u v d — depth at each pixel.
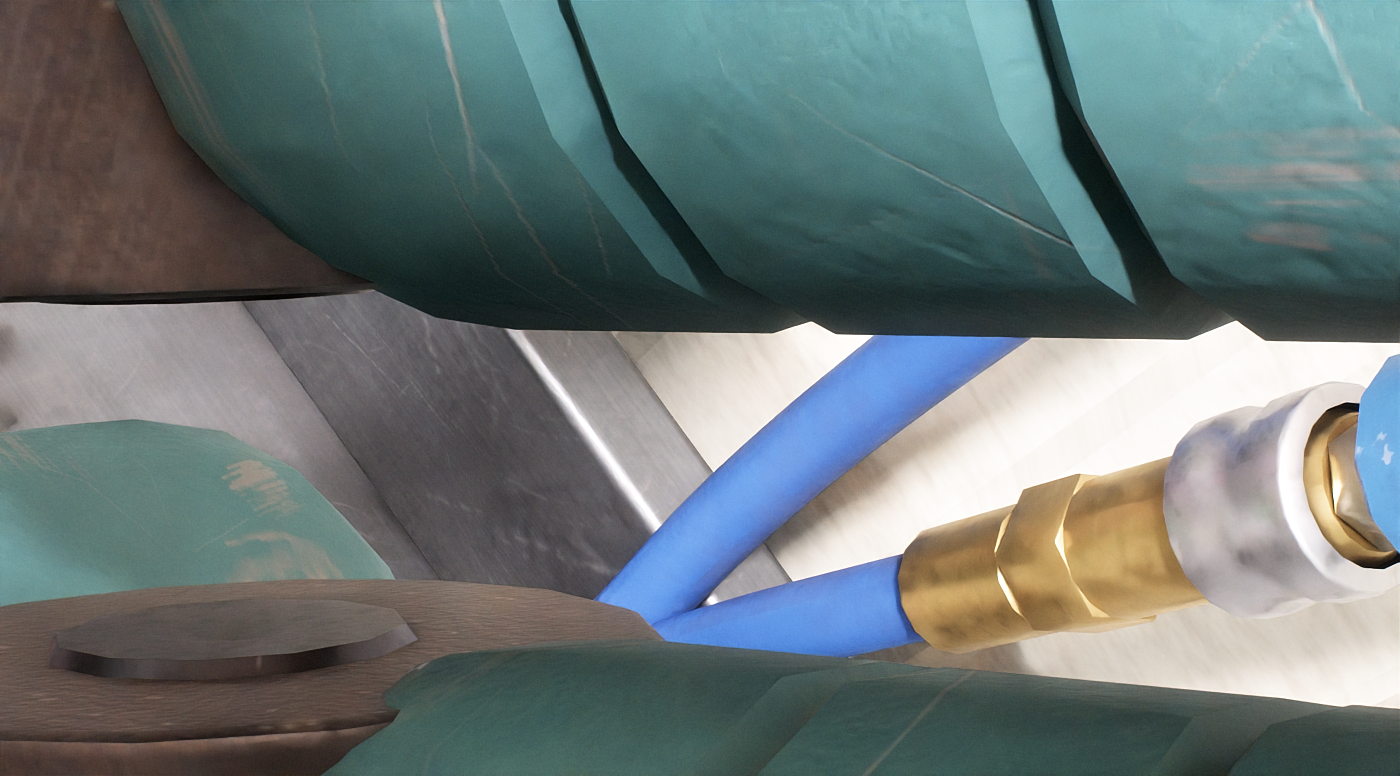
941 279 0.060
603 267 0.064
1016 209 0.056
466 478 0.558
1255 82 0.051
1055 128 0.055
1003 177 0.056
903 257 0.059
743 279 0.063
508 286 0.067
